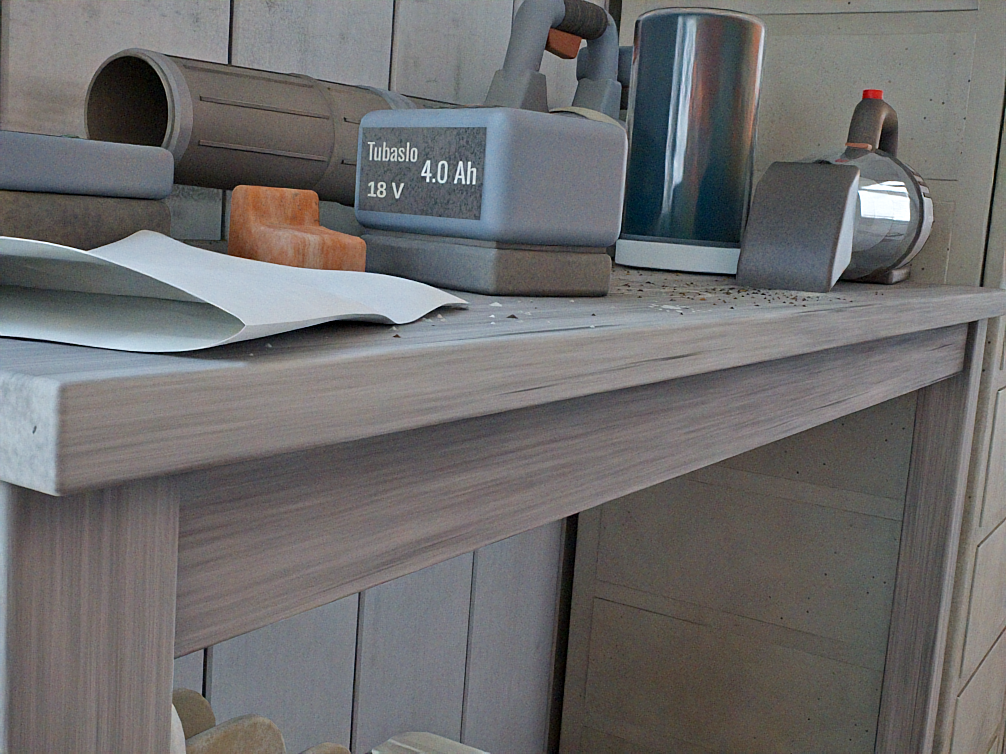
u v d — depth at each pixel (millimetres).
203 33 818
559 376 360
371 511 336
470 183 494
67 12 725
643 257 880
